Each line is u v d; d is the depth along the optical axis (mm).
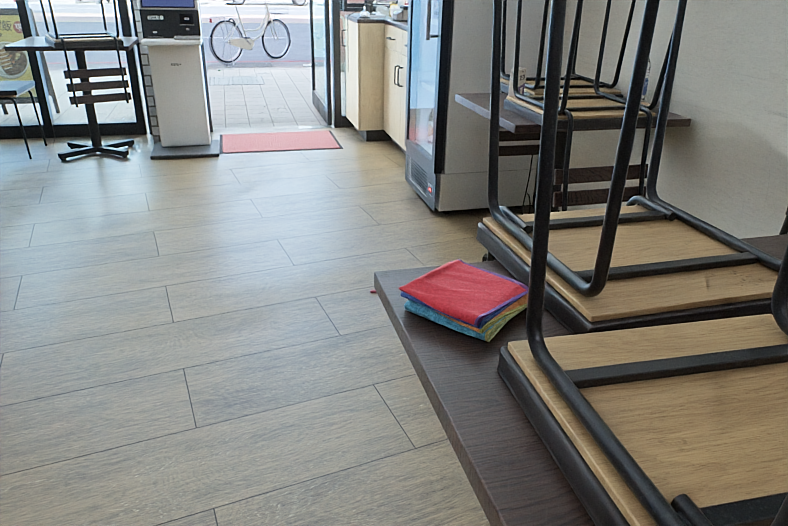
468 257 2887
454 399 717
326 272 2706
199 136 4449
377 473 1625
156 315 2335
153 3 4003
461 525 1478
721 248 1029
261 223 3211
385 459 1672
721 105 2116
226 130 5051
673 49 1124
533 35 3073
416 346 817
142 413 1820
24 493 1534
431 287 891
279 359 2091
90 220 3191
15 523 1451
